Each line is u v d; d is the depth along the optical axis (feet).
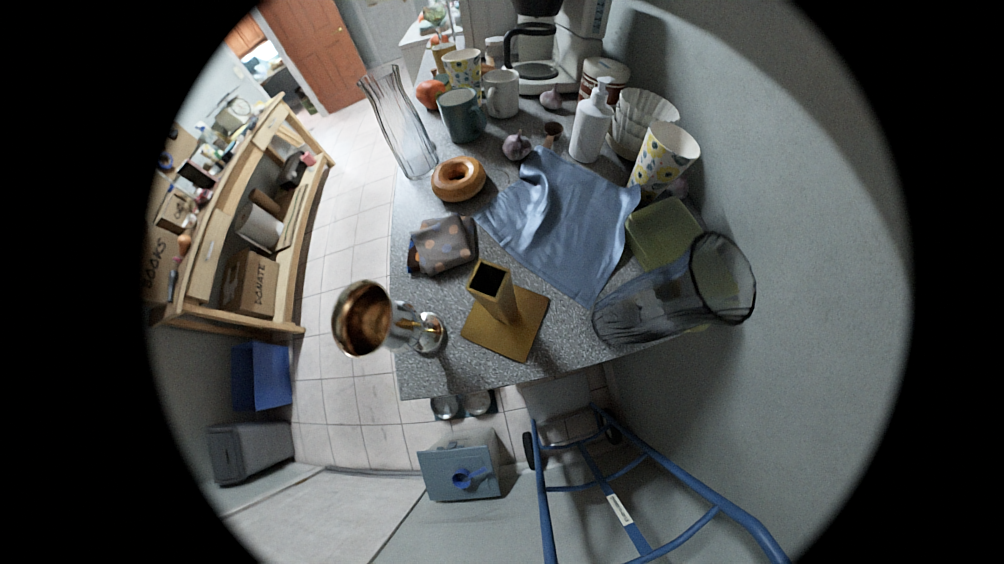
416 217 1.170
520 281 1.062
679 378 1.731
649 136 0.838
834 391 0.442
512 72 1.235
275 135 3.943
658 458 1.391
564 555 1.179
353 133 5.829
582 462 2.847
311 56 3.973
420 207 1.192
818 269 0.543
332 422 3.193
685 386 1.646
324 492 2.075
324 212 4.730
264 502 1.293
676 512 1.284
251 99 2.719
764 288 0.858
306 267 4.223
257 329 3.071
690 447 1.537
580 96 1.332
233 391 2.301
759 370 0.904
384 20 5.978
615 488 2.000
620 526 1.374
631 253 1.119
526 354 0.951
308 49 3.683
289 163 3.940
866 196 0.283
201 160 1.808
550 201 1.138
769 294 0.829
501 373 0.933
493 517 1.868
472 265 1.083
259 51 3.856
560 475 2.619
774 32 0.329
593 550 1.168
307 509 1.532
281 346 3.374
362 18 5.360
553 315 1.015
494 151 1.334
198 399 1.519
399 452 3.139
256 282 2.834
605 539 1.264
